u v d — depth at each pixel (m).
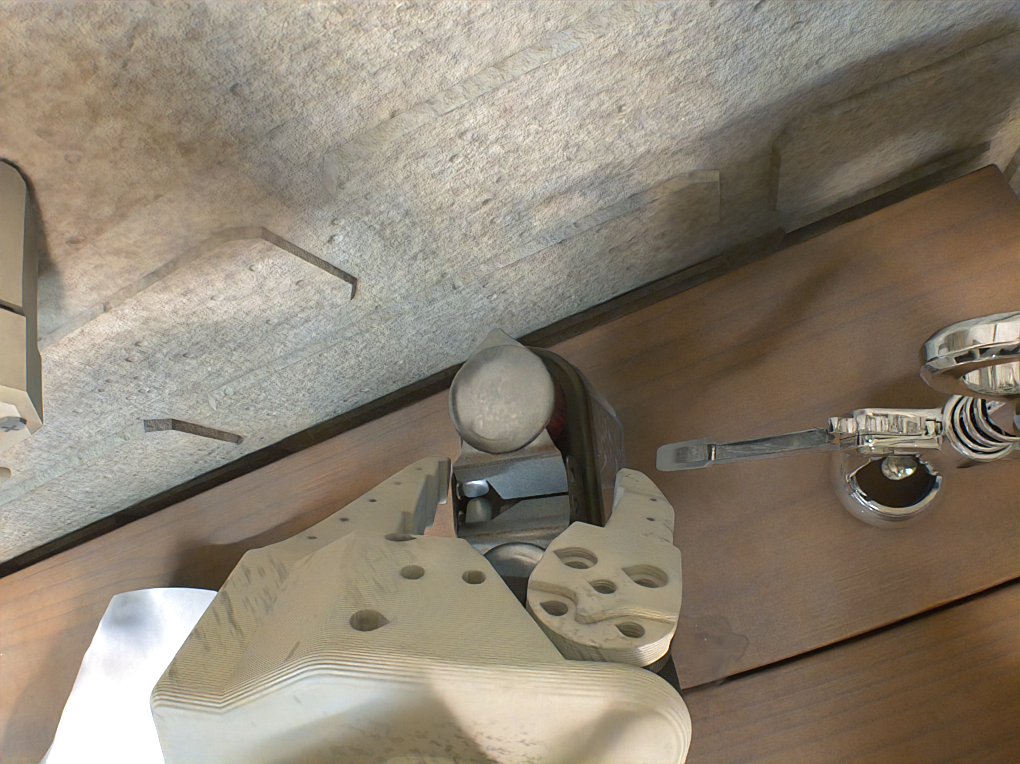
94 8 0.097
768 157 0.205
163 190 0.141
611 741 0.069
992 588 0.194
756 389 0.230
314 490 0.283
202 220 0.158
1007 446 0.118
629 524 0.129
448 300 0.228
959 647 0.188
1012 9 0.156
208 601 0.261
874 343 0.219
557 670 0.069
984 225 0.214
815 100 0.182
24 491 0.270
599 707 0.067
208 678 0.074
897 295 0.219
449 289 0.222
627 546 0.096
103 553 0.319
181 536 0.303
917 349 0.213
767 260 0.239
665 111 0.164
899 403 0.212
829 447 0.152
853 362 0.220
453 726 0.069
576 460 0.157
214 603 0.088
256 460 0.326
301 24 0.114
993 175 0.216
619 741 0.069
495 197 0.178
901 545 0.202
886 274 0.222
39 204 0.132
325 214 0.170
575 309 0.274
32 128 0.114
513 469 0.152
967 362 0.076
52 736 0.306
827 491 0.214
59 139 0.119
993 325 0.073
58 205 0.134
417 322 0.237
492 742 0.070
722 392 0.233
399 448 0.273
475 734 0.069
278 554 0.100
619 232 0.218
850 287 0.226
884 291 0.221
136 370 0.210
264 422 0.280
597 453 0.166
